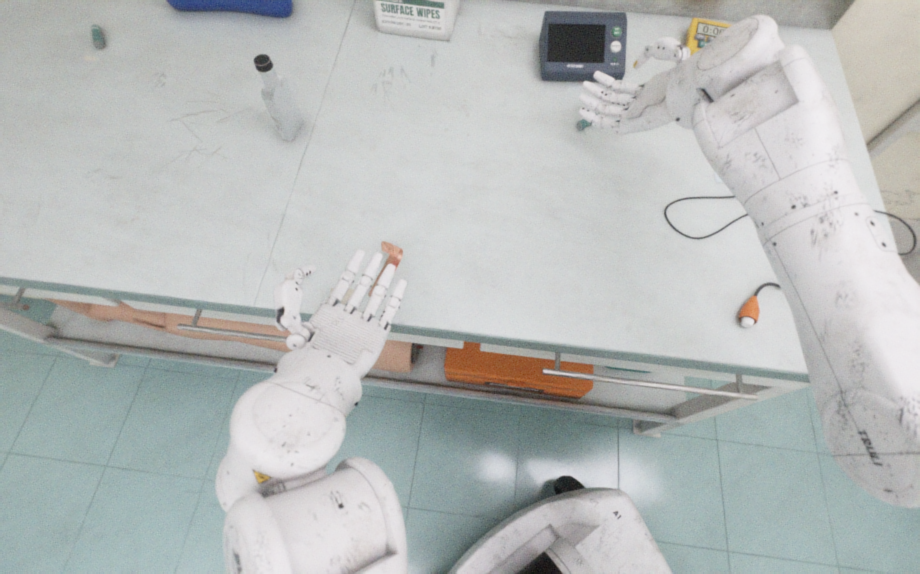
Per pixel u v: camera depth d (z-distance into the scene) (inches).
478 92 30.05
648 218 26.19
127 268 24.56
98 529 48.21
